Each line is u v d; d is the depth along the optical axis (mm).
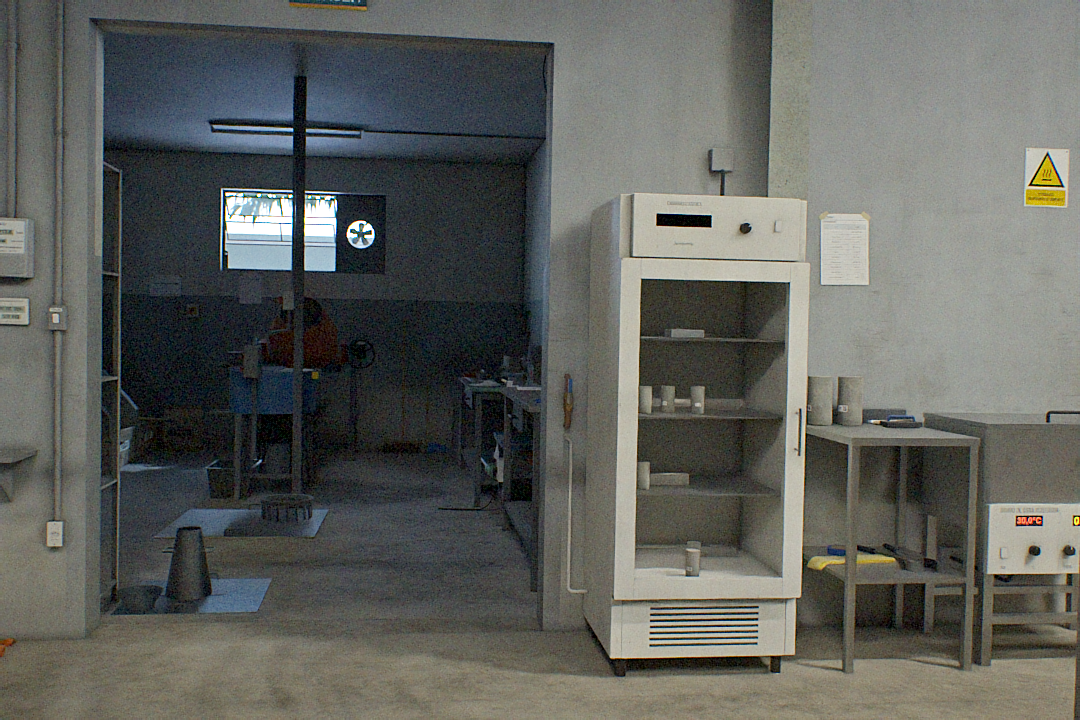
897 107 4438
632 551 3680
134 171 10192
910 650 4159
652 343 4259
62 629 4090
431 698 3519
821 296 4424
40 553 4070
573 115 4270
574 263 4290
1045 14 4506
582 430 4317
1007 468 3953
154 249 10239
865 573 3943
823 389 4282
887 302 4461
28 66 4007
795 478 3745
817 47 4387
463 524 6622
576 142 4275
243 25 4100
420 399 10604
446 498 7608
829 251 4419
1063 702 3600
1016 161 4512
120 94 7726
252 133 8833
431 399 10617
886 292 4459
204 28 4146
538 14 4239
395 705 3447
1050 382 4564
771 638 3797
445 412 10639
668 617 3747
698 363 4286
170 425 10035
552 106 4275
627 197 3680
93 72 4096
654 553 4176
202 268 10300
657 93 4310
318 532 6278
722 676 3801
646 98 4305
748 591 3737
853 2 4400
